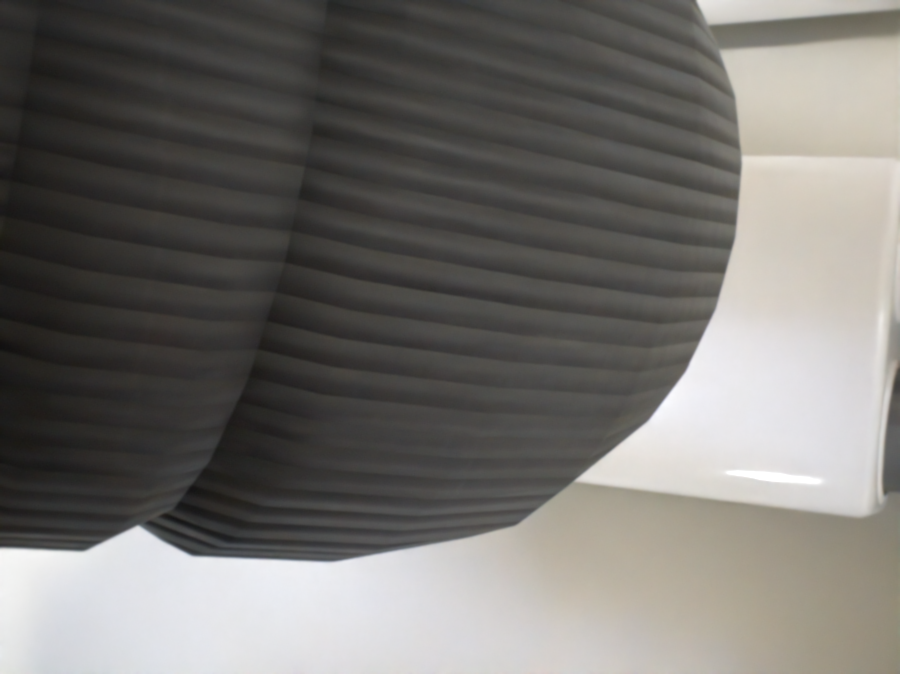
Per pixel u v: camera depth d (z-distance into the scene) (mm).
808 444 64
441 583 84
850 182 64
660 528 78
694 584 76
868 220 63
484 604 82
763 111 78
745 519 75
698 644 76
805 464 64
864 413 62
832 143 76
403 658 84
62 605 98
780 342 65
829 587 73
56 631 98
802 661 73
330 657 87
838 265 64
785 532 74
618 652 78
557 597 80
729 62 80
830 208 64
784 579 74
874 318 63
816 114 77
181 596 93
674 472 67
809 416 64
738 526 75
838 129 76
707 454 66
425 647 84
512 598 81
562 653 79
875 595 71
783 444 64
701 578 76
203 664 92
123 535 96
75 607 98
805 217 65
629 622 78
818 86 77
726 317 66
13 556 101
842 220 64
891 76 75
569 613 80
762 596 74
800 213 65
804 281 64
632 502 79
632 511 79
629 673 77
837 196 64
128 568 96
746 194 67
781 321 65
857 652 72
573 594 80
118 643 95
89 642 97
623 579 78
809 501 64
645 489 69
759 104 78
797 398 64
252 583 91
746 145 78
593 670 78
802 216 65
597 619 79
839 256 64
